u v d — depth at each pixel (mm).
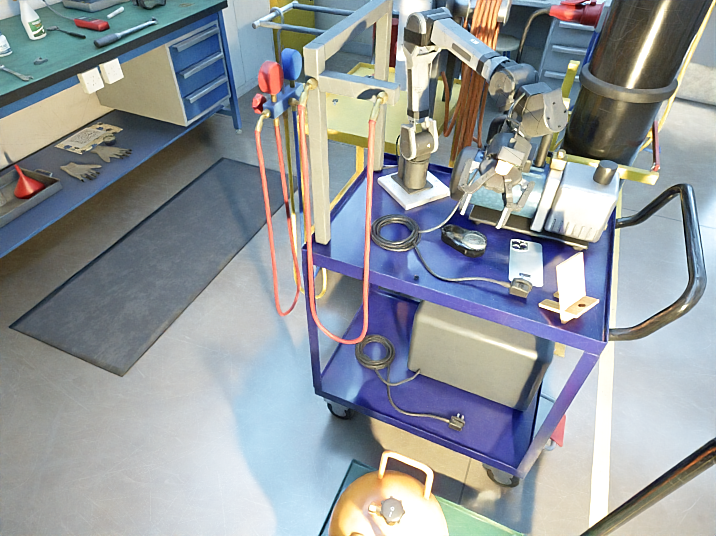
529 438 1428
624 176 1352
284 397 1744
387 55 1168
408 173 1270
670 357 1894
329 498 1488
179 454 1586
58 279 2177
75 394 1747
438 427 1450
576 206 1072
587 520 1452
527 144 883
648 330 905
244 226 2464
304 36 4117
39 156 2638
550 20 3446
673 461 1589
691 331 1991
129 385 1776
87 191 2401
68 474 1538
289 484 1518
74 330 1957
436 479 1533
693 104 3572
